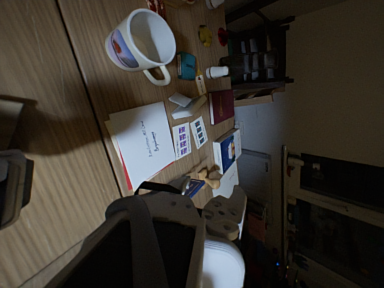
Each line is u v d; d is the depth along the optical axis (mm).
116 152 260
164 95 340
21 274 177
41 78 184
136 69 250
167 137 344
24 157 119
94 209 236
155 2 282
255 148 1386
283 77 1025
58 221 202
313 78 972
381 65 780
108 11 241
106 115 245
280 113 1161
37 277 183
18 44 169
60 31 197
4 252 167
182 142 392
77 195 218
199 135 452
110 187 254
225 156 530
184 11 382
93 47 227
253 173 1360
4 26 161
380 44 763
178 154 382
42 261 191
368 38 782
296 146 1156
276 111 1176
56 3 195
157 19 223
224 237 58
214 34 502
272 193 1407
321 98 976
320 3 782
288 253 1509
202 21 446
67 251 209
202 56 452
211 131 509
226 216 66
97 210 239
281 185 1326
